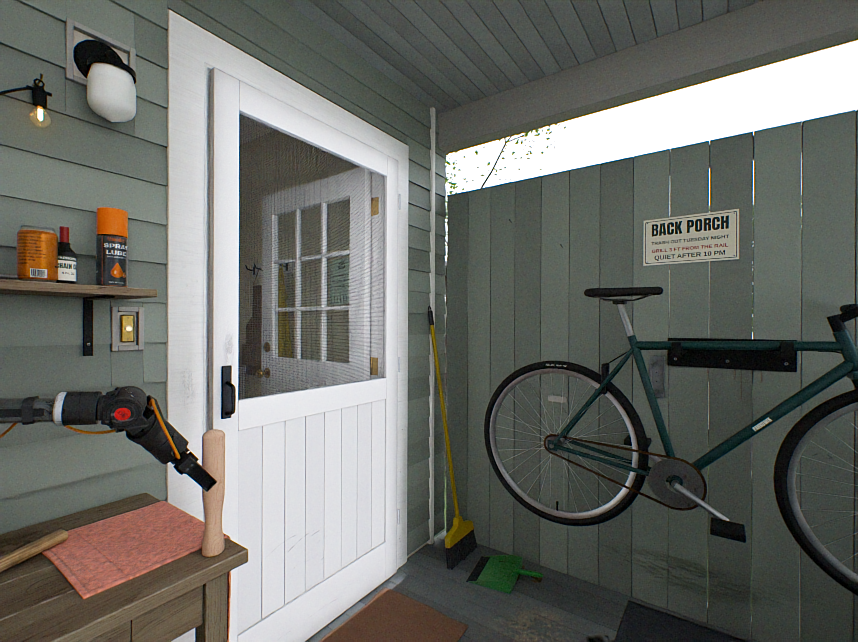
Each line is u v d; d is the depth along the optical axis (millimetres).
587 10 1612
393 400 2025
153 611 767
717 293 1704
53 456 1027
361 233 2122
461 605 1829
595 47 1826
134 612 708
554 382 2093
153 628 767
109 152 1116
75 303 1063
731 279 1678
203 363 1314
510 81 2088
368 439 1893
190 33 1276
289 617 1543
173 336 1240
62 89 1037
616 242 1927
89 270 1084
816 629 1530
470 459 2371
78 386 1062
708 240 1719
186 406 1271
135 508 1069
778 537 1593
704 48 1664
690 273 1759
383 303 1995
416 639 1622
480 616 1760
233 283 1361
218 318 1321
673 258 1791
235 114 1365
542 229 2130
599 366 1978
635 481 1580
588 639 1631
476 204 2351
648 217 1850
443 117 2385
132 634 740
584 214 2010
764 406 1617
